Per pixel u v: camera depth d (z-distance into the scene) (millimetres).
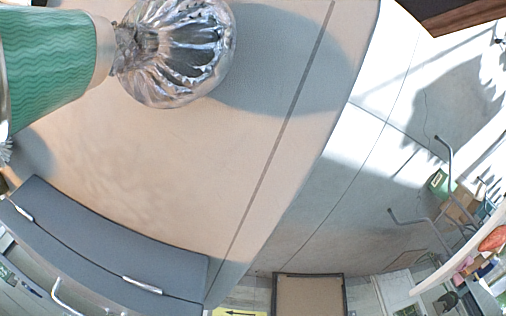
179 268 163
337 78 105
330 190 1104
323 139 125
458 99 777
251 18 89
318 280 1620
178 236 176
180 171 137
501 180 1268
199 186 143
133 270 137
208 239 176
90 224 150
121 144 125
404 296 1554
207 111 116
